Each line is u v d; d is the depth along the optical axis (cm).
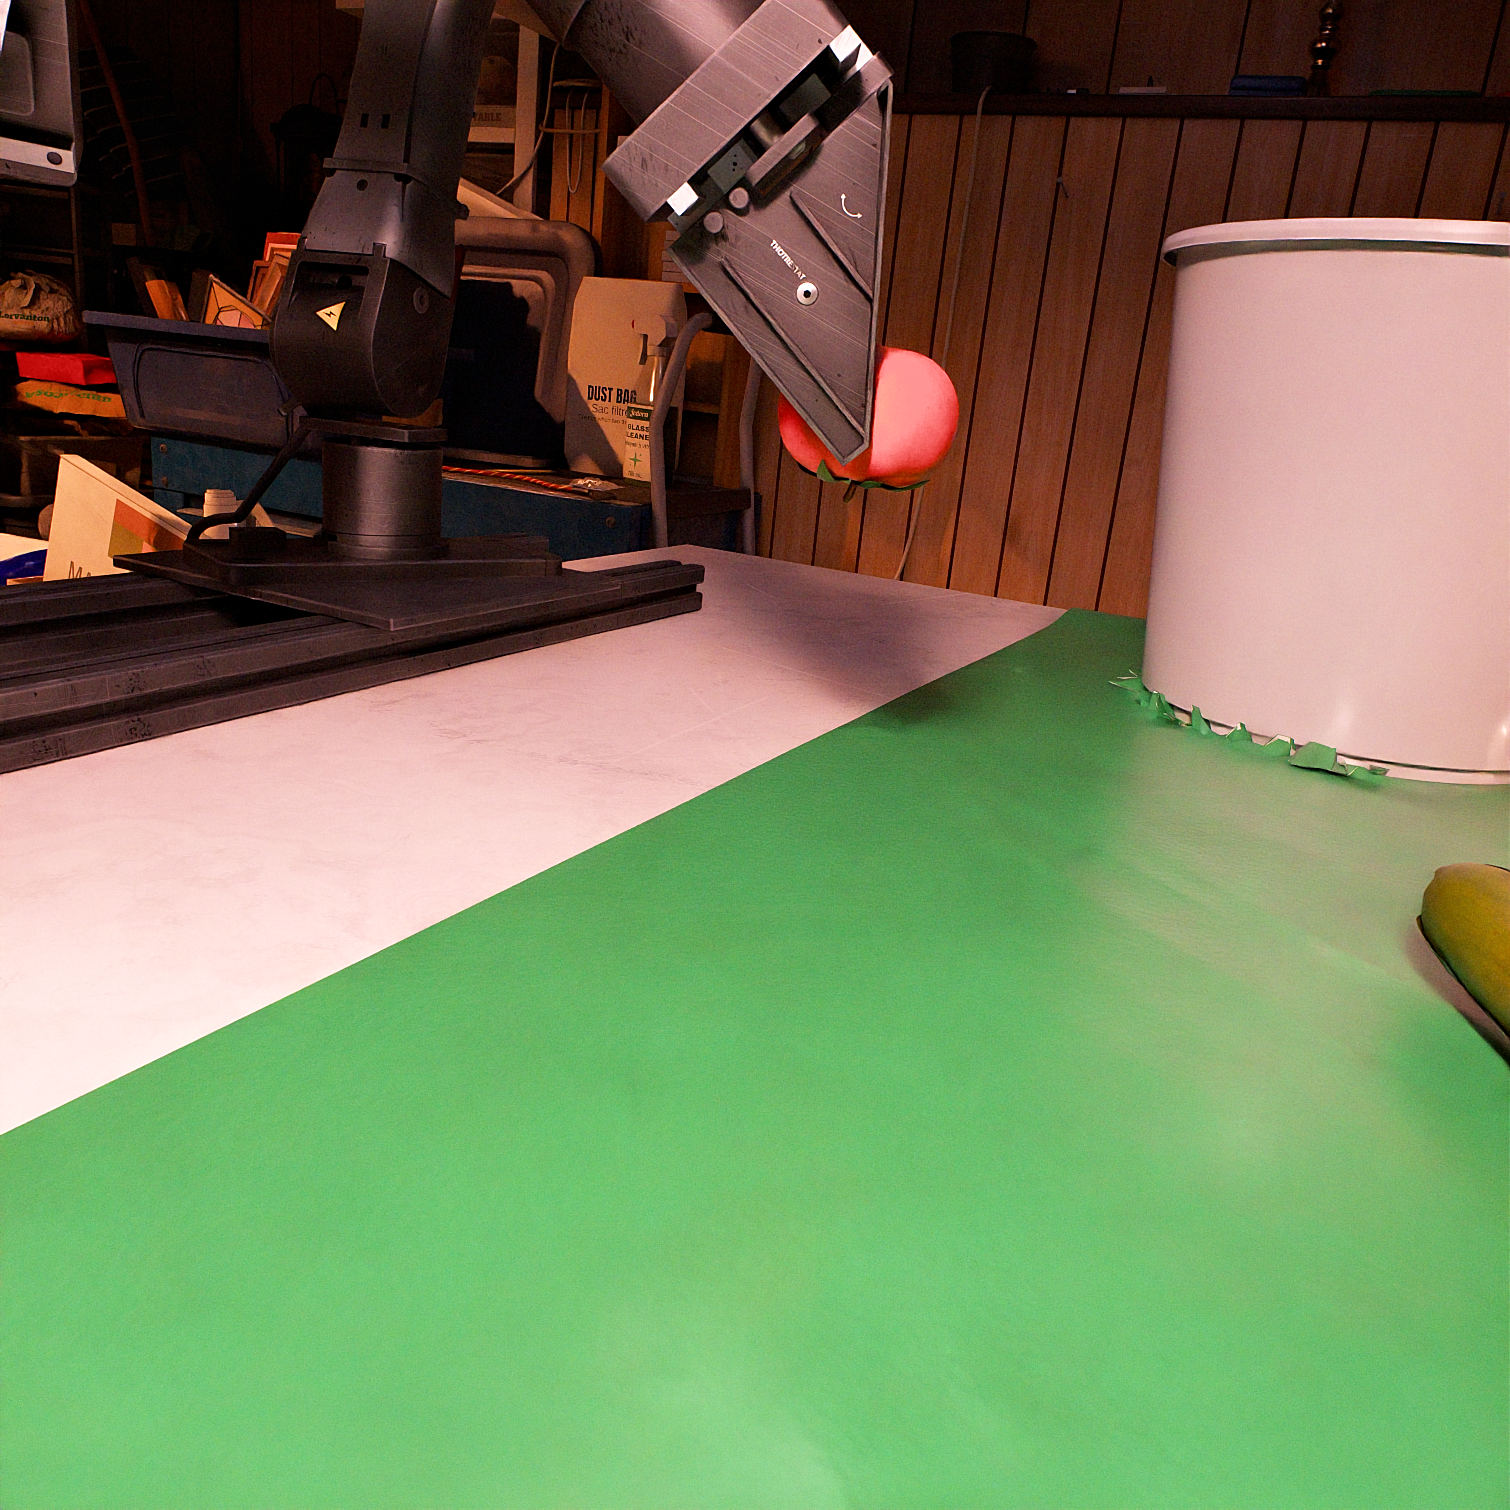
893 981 35.5
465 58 63.4
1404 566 57.8
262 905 36.4
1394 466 56.7
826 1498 19.0
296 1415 19.4
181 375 215.1
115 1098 26.7
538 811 45.9
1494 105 178.1
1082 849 47.4
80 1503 17.7
